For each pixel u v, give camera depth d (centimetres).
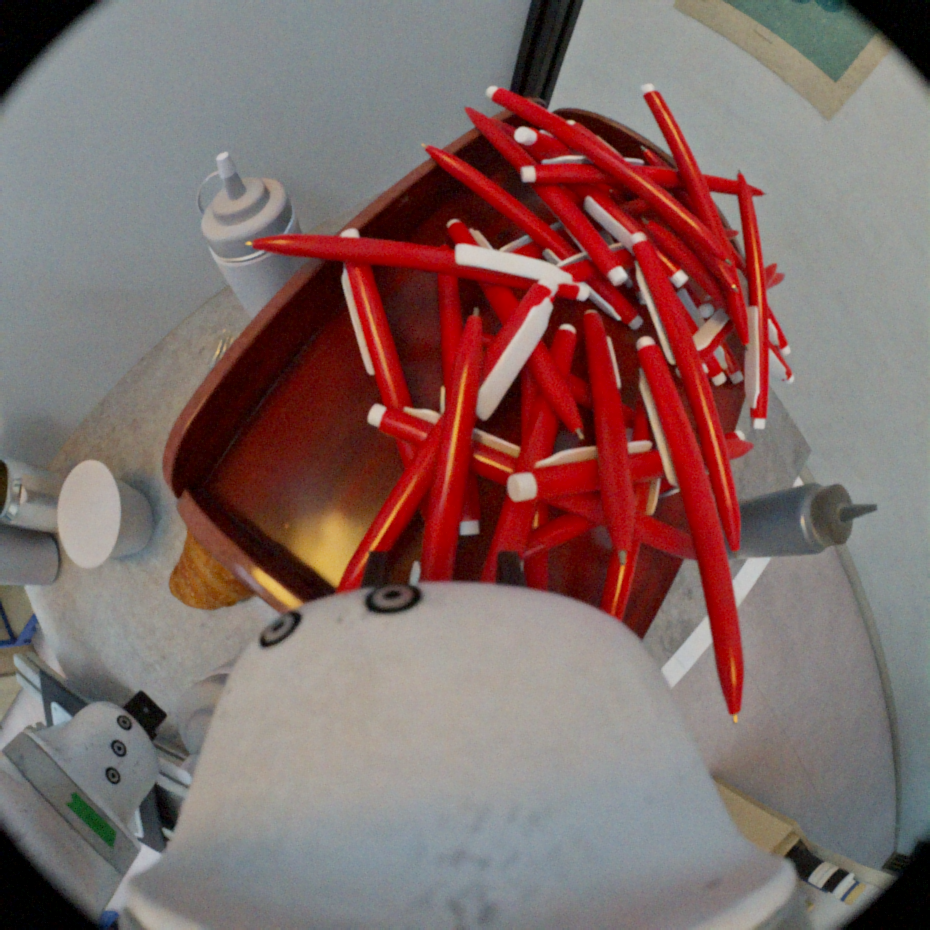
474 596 5.5
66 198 14.6
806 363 101.1
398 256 14.1
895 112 23.3
